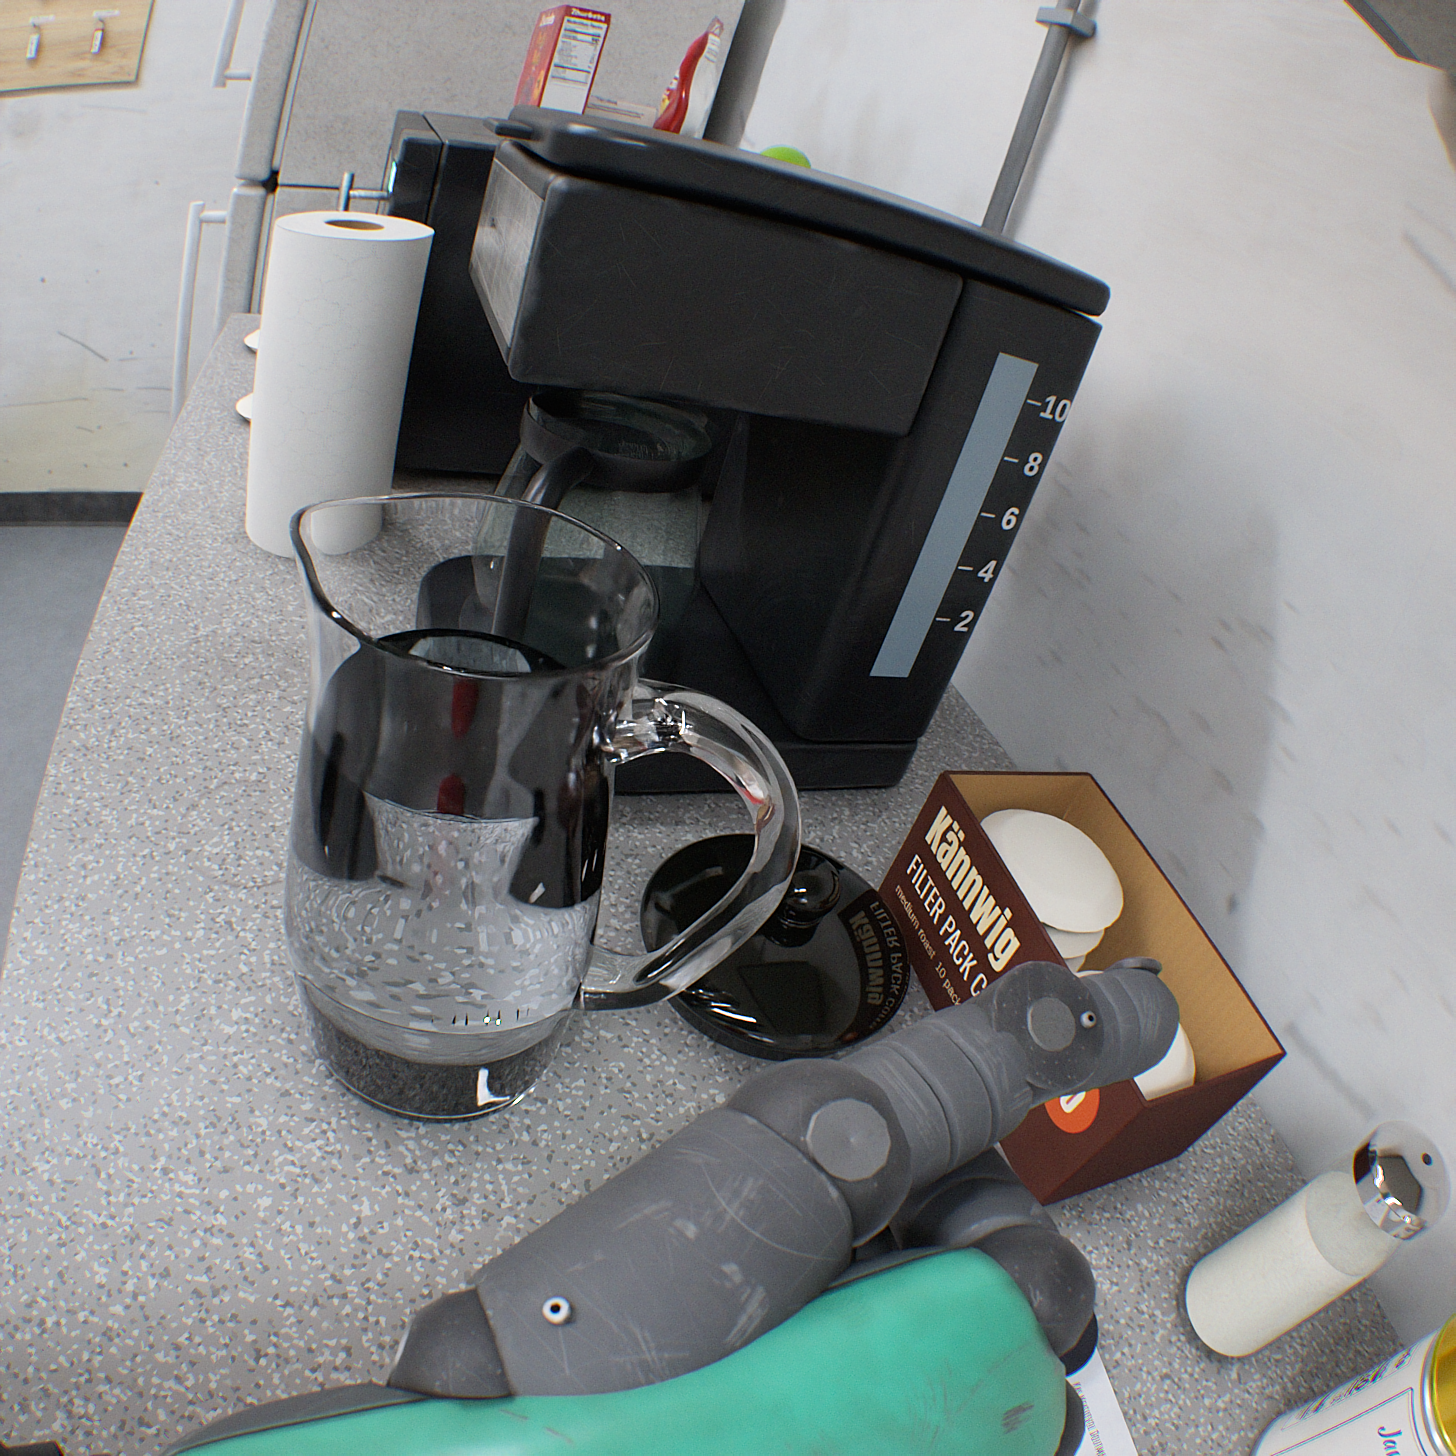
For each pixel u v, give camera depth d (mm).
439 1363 88
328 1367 238
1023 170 651
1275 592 483
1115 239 582
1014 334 411
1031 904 423
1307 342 446
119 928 350
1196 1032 405
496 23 951
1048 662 668
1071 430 640
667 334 364
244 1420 77
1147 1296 330
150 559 573
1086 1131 341
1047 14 575
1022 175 665
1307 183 424
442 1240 294
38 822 375
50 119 1463
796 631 532
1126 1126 323
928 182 783
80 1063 292
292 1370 232
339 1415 78
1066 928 419
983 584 504
